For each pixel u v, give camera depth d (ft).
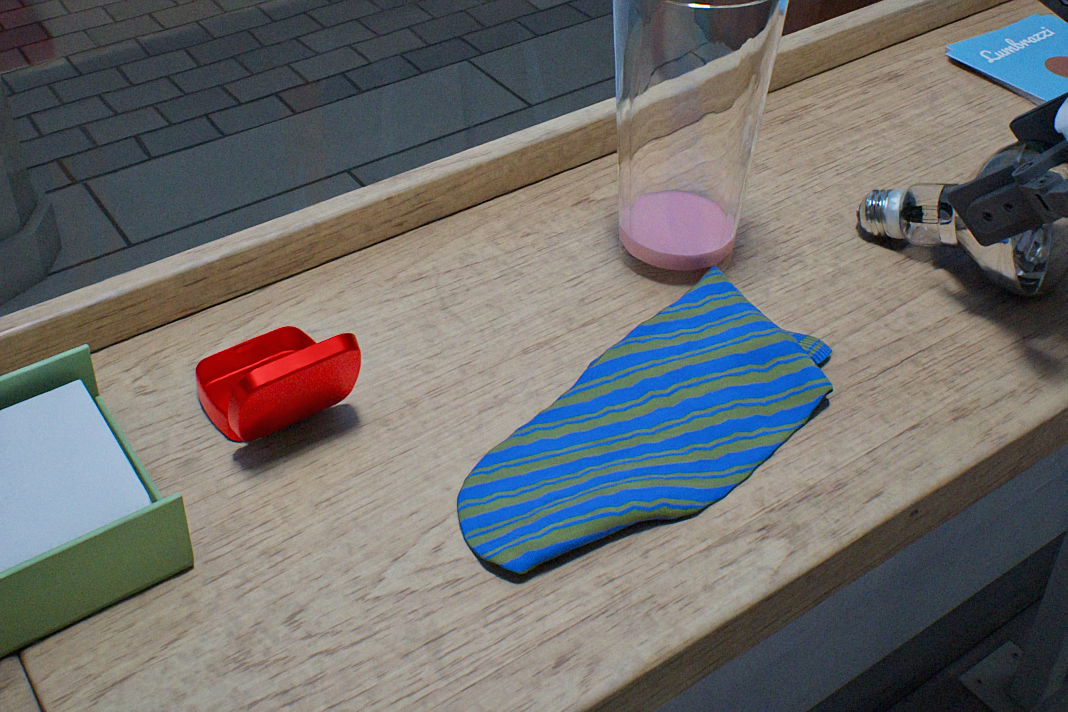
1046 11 3.072
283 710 1.541
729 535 1.760
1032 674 5.084
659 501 1.762
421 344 2.087
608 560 1.725
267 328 2.120
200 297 2.139
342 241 2.259
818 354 2.032
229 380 2.014
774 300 2.178
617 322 2.131
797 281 2.220
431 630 1.634
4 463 1.731
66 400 1.828
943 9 2.973
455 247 2.303
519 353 2.068
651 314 2.148
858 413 1.954
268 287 2.209
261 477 1.849
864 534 1.774
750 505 1.804
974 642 5.474
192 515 1.791
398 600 1.672
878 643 5.001
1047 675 5.017
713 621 1.648
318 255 2.242
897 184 2.466
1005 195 1.982
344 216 2.235
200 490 1.829
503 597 1.676
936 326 2.121
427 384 2.009
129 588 1.663
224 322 2.133
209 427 1.932
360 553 1.736
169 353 2.070
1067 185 1.827
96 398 1.919
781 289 2.202
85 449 1.748
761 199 2.425
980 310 2.155
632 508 1.746
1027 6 3.094
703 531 1.766
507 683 1.571
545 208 2.402
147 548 1.648
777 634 4.429
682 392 1.950
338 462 1.873
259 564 1.721
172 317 2.125
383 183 2.295
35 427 1.785
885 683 5.250
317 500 1.813
